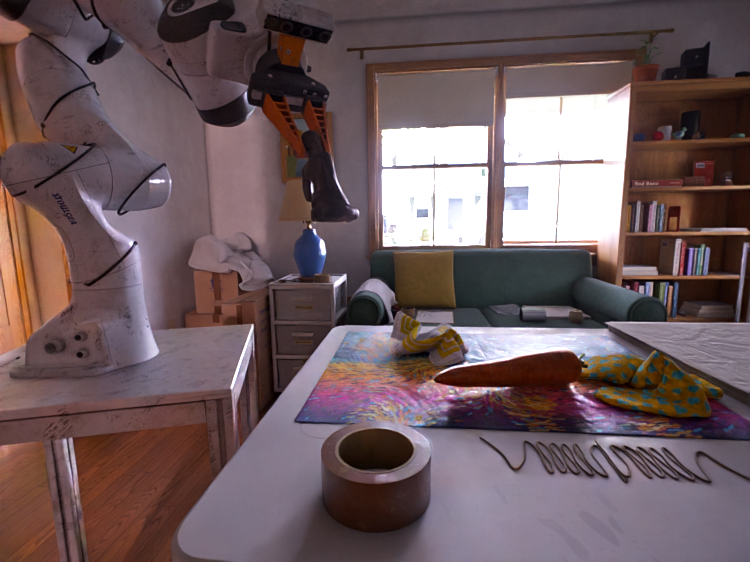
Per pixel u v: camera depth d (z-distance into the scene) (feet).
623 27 8.660
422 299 8.571
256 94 1.578
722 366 2.197
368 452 1.433
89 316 2.236
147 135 7.810
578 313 7.238
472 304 8.986
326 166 1.446
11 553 4.061
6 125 10.266
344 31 9.267
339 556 1.066
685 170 8.751
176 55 1.767
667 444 1.575
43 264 10.955
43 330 2.228
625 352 2.665
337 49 9.341
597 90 8.835
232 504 1.270
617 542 1.100
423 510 1.215
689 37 8.558
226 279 8.795
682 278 8.286
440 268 8.661
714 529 1.141
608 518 1.189
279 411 1.897
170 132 8.543
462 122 9.236
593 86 8.841
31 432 1.831
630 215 8.299
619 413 1.824
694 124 8.204
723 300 8.898
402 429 1.415
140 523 4.447
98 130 2.313
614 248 8.416
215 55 1.632
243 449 1.580
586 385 2.138
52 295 11.065
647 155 8.786
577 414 1.820
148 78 7.836
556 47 8.854
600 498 1.275
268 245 10.208
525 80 8.967
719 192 8.744
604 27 8.698
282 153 9.735
